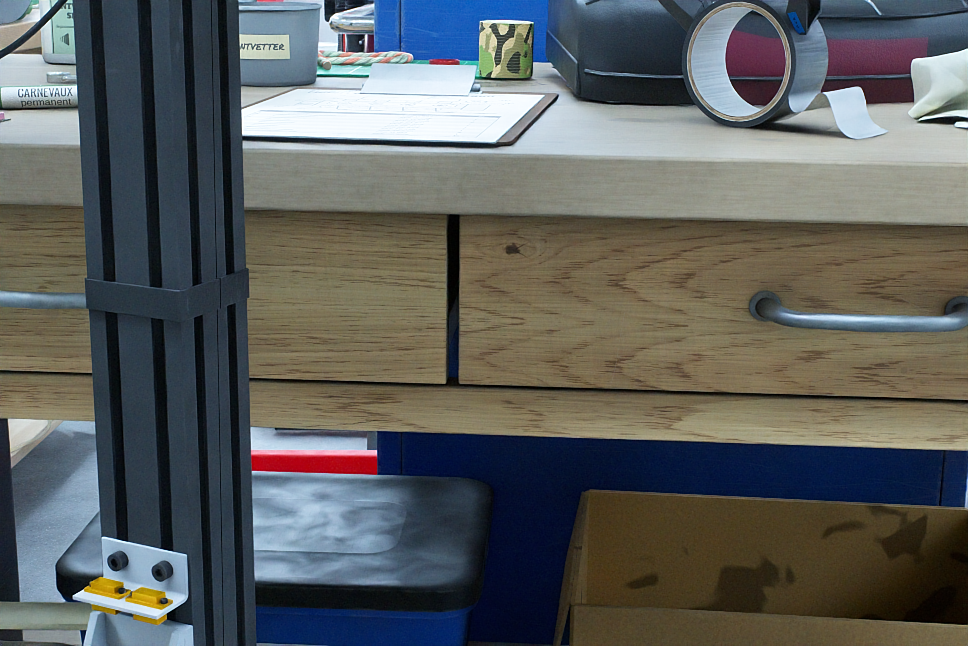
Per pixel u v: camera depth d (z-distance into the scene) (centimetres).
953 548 166.6
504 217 102.9
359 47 510.6
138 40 77.2
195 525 83.1
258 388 107.8
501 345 105.0
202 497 84.4
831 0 129.6
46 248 105.9
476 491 163.9
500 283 104.0
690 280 102.9
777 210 96.4
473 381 105.8
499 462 180.0
